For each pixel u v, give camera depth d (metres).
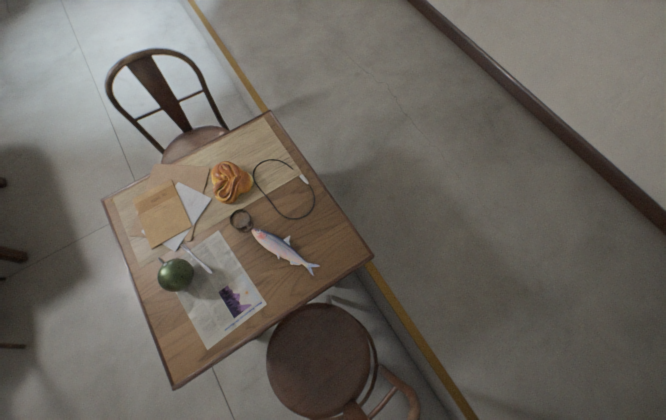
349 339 1.113
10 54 2.365
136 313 1.604
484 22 1.557
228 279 0.915
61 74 2.268
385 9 1.898
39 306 1.630
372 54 1.754
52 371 1.508
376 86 1.663
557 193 1.398
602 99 1.271
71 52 2.353
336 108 1.612
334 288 1.629
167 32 2.411
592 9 1.147
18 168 1.964
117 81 2.227
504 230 1.338
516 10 1.389
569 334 1.173
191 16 2.319
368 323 1.558
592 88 1.282
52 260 1.725
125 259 0.946
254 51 1.788
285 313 0.875
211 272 0.920
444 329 1.192
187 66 2.265
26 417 1.434
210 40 2.030
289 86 1.678
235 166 1.014
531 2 1.318
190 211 0.997
